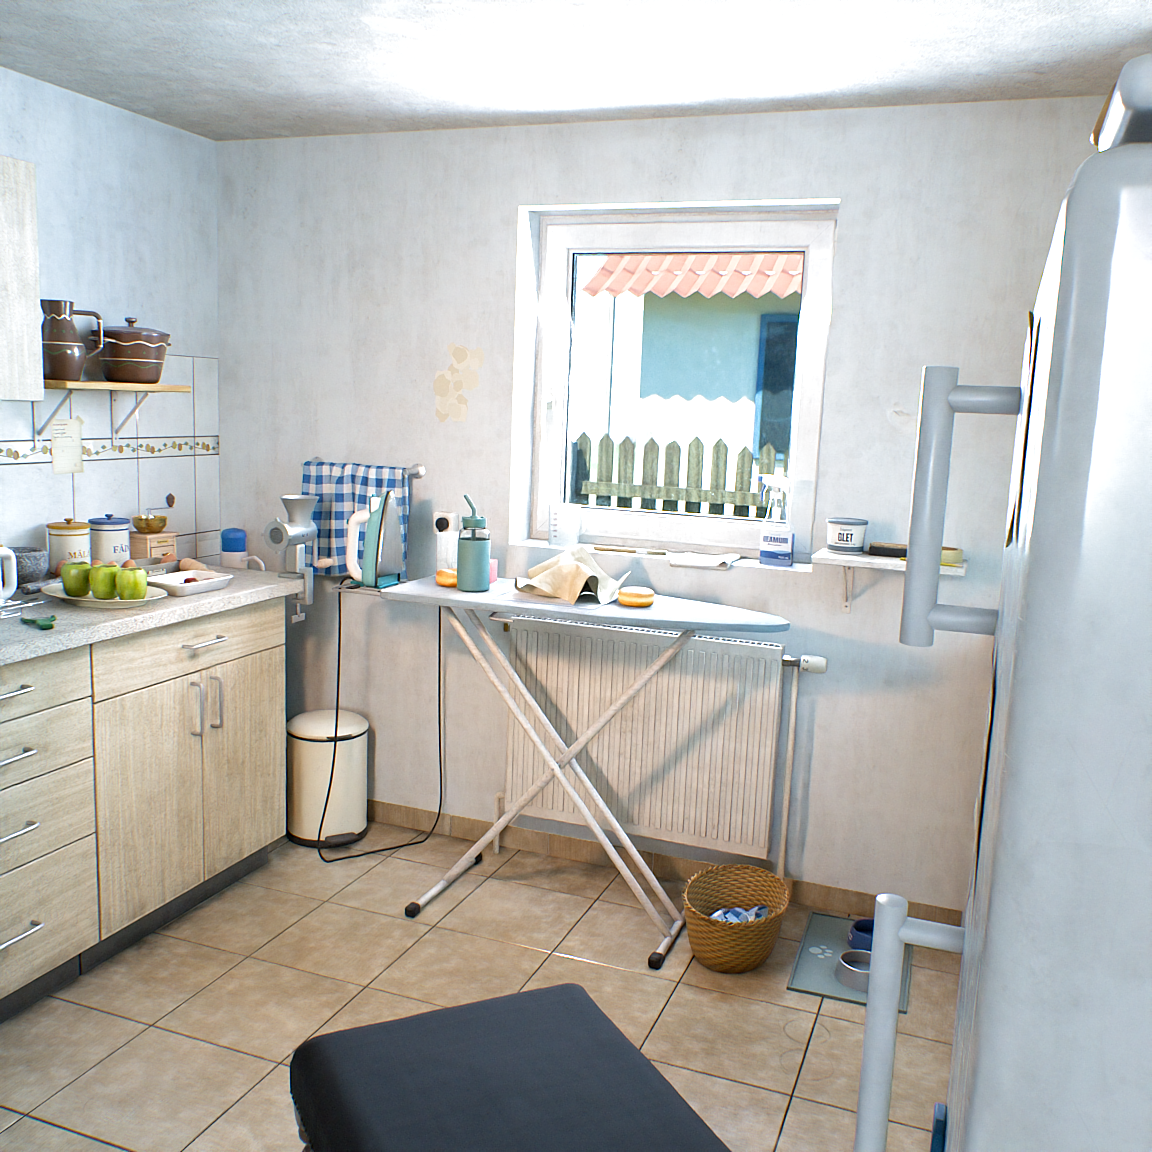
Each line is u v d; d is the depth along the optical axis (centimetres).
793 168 286.8
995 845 26.9
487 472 329.9
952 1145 41.7
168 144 328.8
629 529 331.1
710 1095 225.0
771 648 297.4
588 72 258.4
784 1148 209.9
